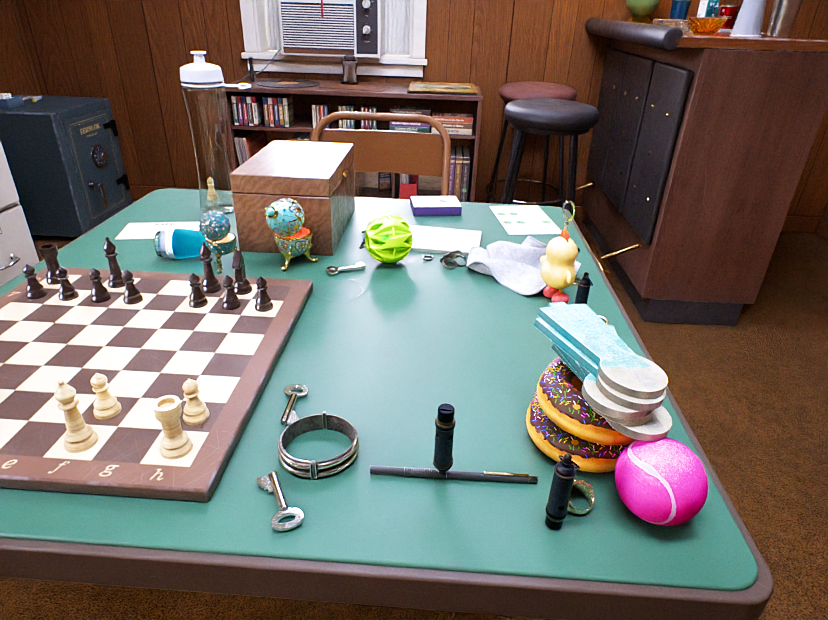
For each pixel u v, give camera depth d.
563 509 0.420
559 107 2.007
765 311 2.263
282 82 2.697
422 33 2.731
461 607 0.408
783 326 2.159
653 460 0.415
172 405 0.459
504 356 0.643
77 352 0.600
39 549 0.408
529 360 0.637
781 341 2.060
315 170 0.855
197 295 0.689
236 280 0.722
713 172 1.876
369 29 2.635
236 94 2.638
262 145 2.924
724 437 1.587
